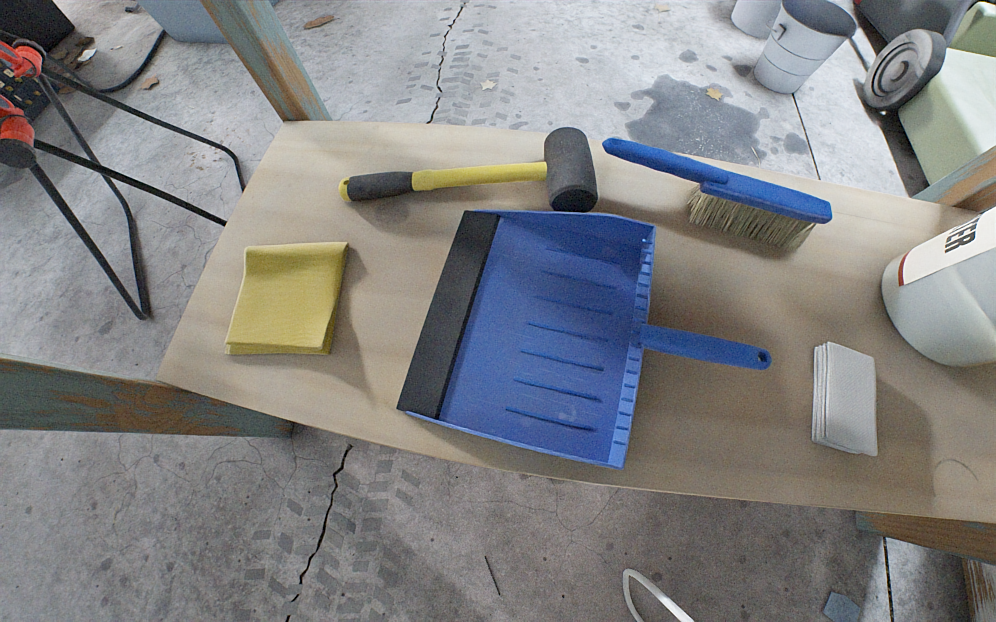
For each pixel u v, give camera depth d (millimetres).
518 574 499
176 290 708
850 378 314
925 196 459
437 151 471
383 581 499
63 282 733
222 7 351
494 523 530
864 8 995
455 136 481
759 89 882
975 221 285
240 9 353
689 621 257
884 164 774
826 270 386
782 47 778
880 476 299
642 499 533
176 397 357
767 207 361
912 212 415
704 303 377
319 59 996
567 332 367
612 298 380
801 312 368
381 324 382
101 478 560
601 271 392
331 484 557
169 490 552
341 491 552
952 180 420
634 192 435
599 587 487
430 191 446
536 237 410
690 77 901
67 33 1229
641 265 383
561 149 394
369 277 404
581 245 405
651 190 436
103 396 279
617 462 291
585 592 485
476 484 553
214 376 366
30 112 992
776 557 485
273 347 370
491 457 329
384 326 381
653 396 343
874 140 806
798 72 802
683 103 859
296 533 527
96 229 791
